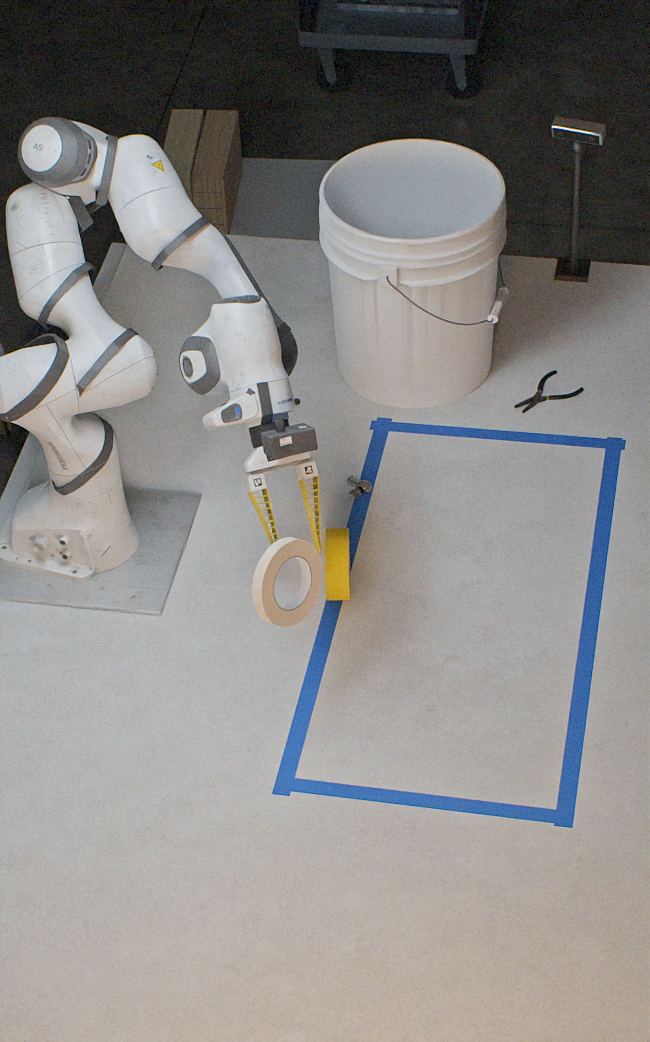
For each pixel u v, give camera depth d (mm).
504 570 3625
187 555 3677
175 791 3305
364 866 3190
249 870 3192
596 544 3662
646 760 3317
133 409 3958
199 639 3534
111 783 3321
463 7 6196
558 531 3688
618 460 3812
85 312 3435
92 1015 3019
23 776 3337
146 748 3369
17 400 3413
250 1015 3010
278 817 3262
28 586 3623
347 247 3755
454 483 3784
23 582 3631
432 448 3852
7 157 6040
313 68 6319
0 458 5125
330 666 3481
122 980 3060
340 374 4010
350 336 3891
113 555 3638
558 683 3437
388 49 6043
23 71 6362
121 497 3612
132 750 3367
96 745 3377
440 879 3168
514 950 3073
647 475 3782
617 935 3086
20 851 3232
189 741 3377
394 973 3052
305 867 3192
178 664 3496
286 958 3077
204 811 3275
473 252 3739
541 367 4004
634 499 3739
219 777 3322
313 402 3955
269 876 3182
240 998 3031
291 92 6230
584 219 5734
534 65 6289
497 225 3766
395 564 3644
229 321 3261
